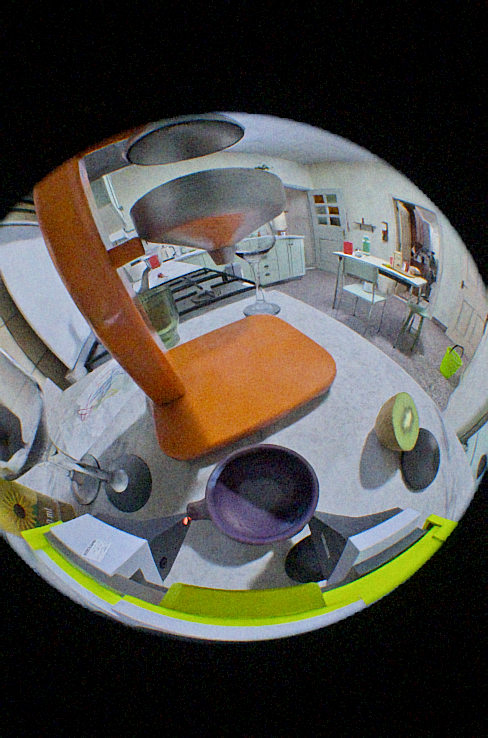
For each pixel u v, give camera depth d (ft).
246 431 0.457
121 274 0.295
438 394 2.237
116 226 2.516
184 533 0.242
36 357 0.805
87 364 1.136
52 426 0.750
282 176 4.282
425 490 0.170
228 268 6.061
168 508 0.393
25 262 0.427
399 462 0.293
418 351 3.373
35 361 0.786
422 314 2.488
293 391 0.497
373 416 0.426
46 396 0.789
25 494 0.178
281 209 0.214
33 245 0.450
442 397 2.104
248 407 0.498
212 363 0.660
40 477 0.439
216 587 0.189
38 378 0.790
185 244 0.297
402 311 4.930
